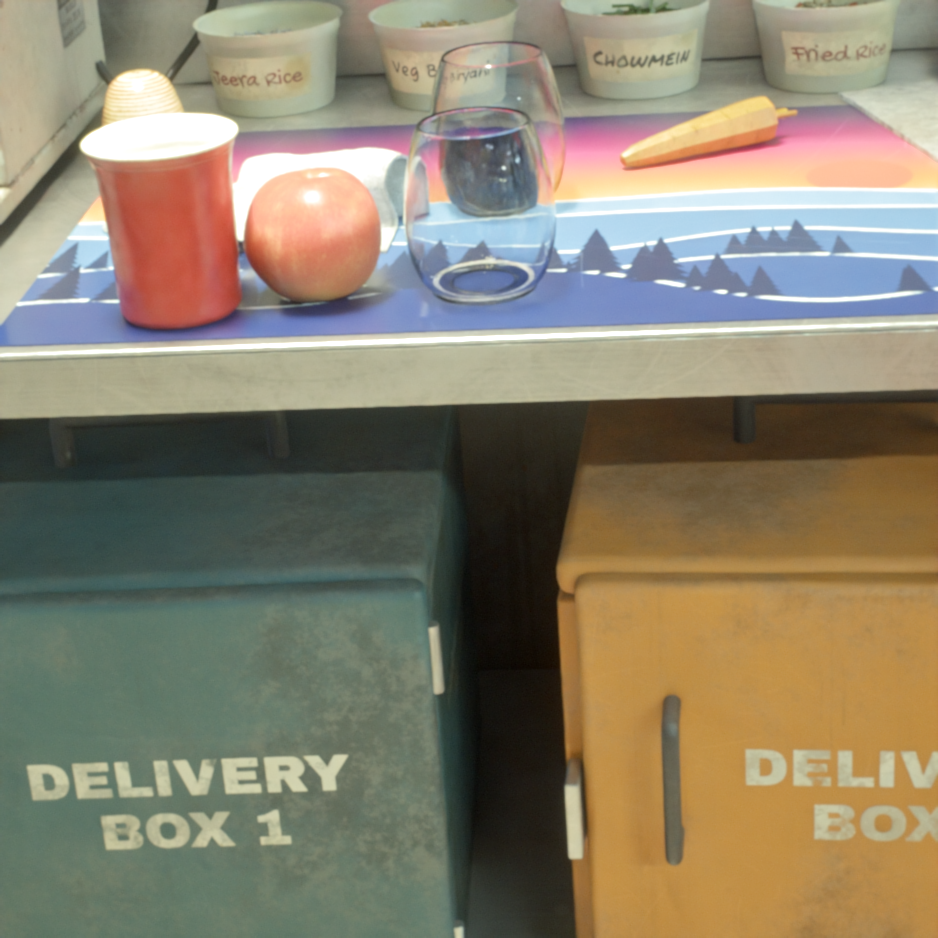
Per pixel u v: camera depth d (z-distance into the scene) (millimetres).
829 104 1580
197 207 1205
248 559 1406
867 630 1336
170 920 1476
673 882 1437
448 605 1550
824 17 1573
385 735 1404
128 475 1543
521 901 1640
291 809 1433
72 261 1363
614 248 1314
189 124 1256
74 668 1393
